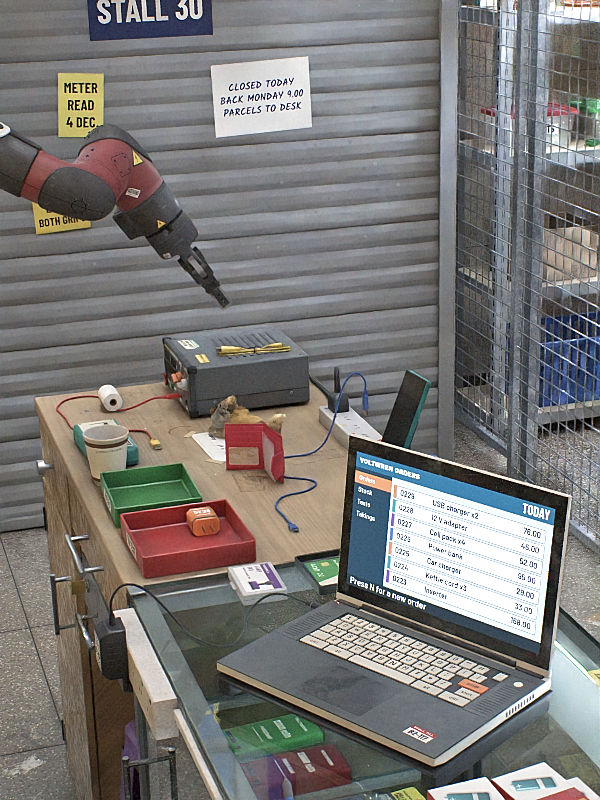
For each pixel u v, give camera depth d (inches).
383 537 75.33
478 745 65.93
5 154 86.26
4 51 164.64
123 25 167.72
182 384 109.80
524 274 177.07
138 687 76.53
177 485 97.80
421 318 188.73
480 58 203.06
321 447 102.64
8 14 163.81
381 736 65.43
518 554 69.93
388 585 75.50
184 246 93.95
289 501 95.23
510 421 184.65
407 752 64.58
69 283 173.80
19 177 86.64
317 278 183.25
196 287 178.95
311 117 177.36
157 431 108.08
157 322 178.50
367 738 66.43
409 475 73.72
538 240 176.91
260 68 173.66
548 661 69.54
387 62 178.32
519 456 184.28
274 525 91.71
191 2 169.27
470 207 194.36
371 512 75.66
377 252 184.57
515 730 68.28
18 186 87.02
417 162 182.89
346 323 185.75
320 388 115.88
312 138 178.39
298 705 68.68
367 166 181.05
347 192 181.27
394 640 73.63
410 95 180.35
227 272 179.30
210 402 110.25
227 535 90.08
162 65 170.09
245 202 177.69
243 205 177.73
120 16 167.32
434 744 64.57
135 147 91.69
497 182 185.73
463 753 65.19
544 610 69.34
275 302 182.60
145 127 171.83
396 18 177.52
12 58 165.21
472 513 71.42
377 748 65.72
